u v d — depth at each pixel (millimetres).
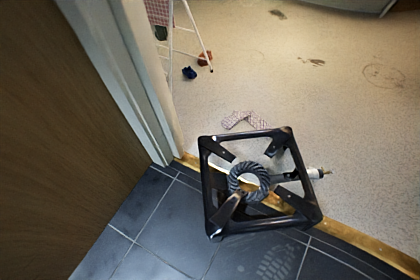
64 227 695
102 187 804
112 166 812
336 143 1065
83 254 840
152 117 776
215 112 1214
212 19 1718
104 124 697
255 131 933
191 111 1228
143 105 705
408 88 1227
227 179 886
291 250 829
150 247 866
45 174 563
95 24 453
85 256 855
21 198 530
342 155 1029
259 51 1471
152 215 935
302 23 1630
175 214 931
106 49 508
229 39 1562
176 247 861
